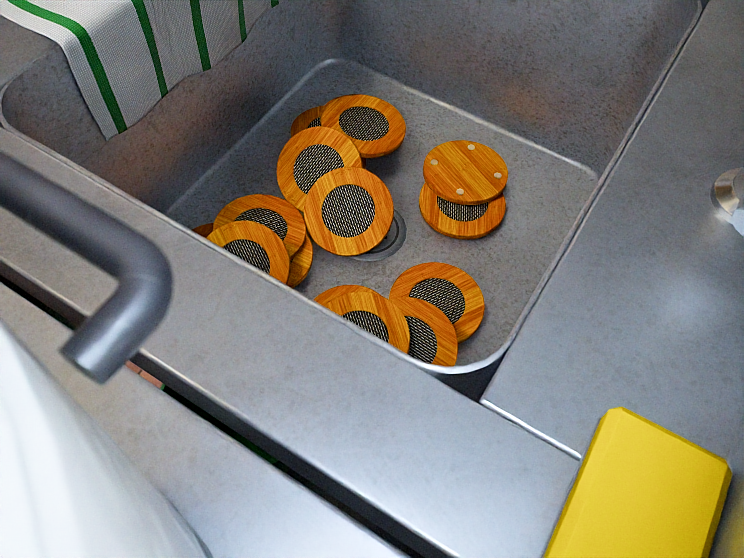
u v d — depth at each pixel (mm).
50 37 518
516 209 766
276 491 338
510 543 327
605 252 423
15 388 118
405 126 778
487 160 784
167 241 420
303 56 847
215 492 337
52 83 530
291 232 713
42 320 387
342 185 729
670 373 379
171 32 613
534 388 372
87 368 150
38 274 404
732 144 478
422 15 771
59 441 119
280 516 331
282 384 369
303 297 401
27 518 96
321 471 345
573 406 366
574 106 747
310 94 860
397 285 695
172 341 382
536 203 771
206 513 331
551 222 757
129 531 144
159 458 345
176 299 397
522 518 333
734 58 529
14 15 534
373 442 353
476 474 345
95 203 435
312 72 881
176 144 706
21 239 418
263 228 680
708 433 360
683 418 364
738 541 284
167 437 352
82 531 110
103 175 631
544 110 774
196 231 726
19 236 419
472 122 840
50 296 404
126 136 633
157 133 671
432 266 708
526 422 361
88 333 153
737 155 472
